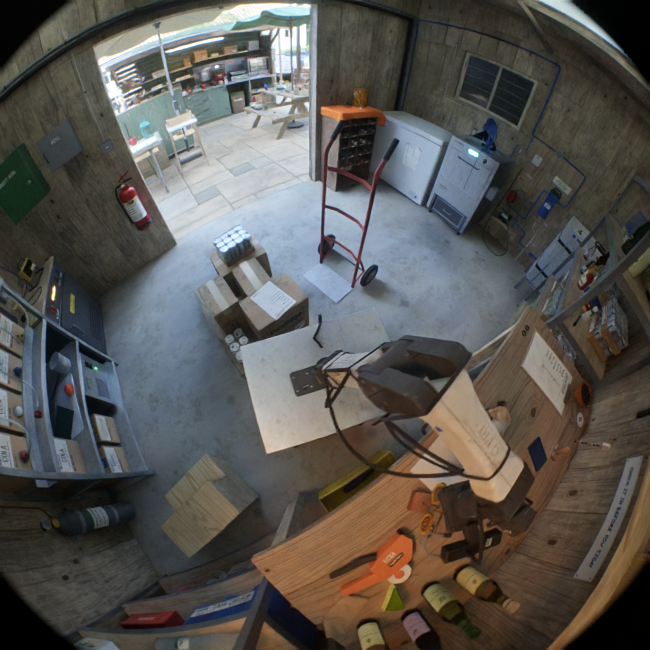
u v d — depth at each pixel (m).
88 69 0.418
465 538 0.267
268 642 0.244
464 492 0.310
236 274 1.365
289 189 2.474
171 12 0.426
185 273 1.904
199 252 2.017
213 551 0.961
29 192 0.628
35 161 0.578
